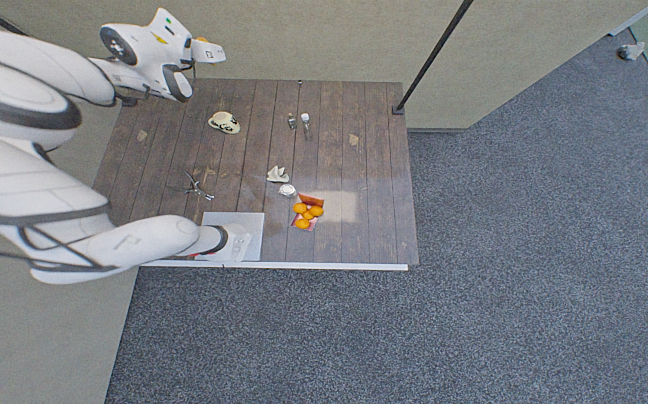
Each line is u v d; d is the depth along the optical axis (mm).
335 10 707
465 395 1144
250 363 1178
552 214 1442
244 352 1193
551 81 1775
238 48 864
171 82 423
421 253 1359
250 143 744
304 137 753
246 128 761
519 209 1450
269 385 1149
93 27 777
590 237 1399
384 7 696
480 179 1512
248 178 705
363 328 1233
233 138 749
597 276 1328
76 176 970
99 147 1066
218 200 682
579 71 1810
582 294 1297
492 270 1333
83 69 281
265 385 1149
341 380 1159
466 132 1624
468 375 1171
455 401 1136
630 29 1961
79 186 251
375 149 741
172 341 1205
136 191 689
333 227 661
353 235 654
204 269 1319
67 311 945
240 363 1177
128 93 801
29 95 198
